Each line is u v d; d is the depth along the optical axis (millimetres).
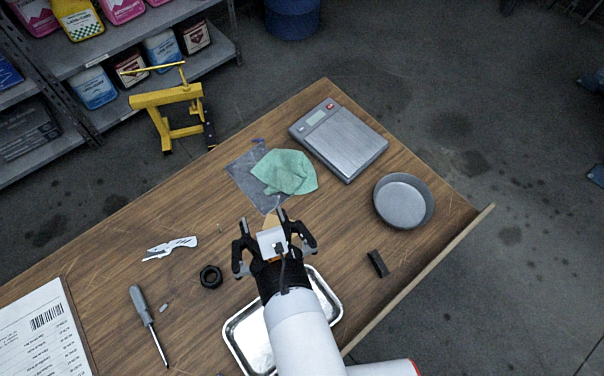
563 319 1647
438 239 884
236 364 754
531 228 1853
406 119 2181
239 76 2342
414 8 2667
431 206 894
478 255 1785
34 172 2002
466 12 2646
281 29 2436
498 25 2580
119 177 1988
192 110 1963
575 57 2428
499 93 2280
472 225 838
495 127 2155
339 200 933
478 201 1924
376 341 1600
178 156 2053
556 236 1833
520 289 1708
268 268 510
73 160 2039
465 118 2186
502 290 1706
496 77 2344
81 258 860
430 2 2699
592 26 2570
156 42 2020
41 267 850
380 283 834
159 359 758
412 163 986
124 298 816
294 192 942
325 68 2377
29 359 756
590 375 1545
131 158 2046
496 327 1629
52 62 1685
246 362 753
